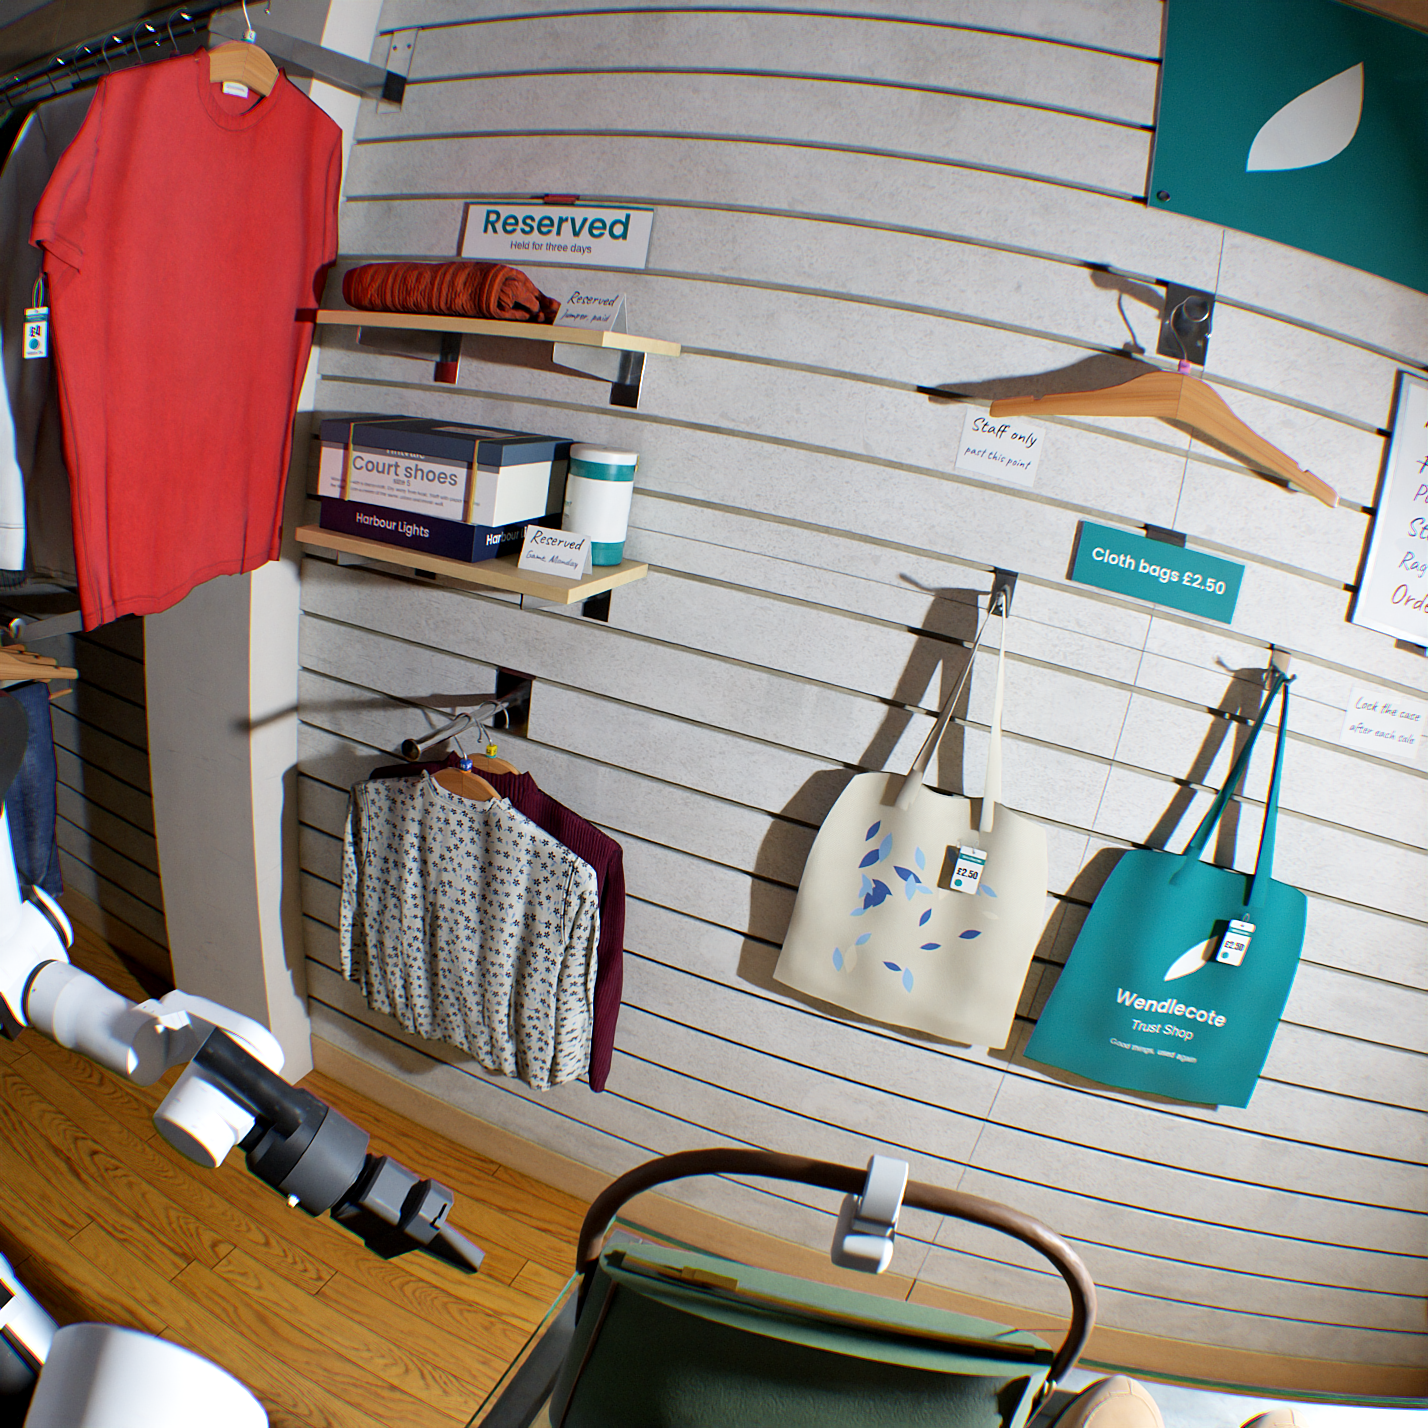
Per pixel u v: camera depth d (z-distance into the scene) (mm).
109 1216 1391
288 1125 654
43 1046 1730
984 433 1164
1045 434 1139
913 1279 1549
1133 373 1080
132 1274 1293
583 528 1276
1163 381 1021
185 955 1816
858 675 1304
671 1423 412
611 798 1484
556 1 1171
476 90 1251
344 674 1605
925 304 1144
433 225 1334
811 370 1228
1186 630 1140
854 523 1252
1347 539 1035
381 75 1251
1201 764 1174
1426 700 1042
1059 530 1165
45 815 1615
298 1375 1222
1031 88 1014
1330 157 899
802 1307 419
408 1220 680
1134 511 1126
